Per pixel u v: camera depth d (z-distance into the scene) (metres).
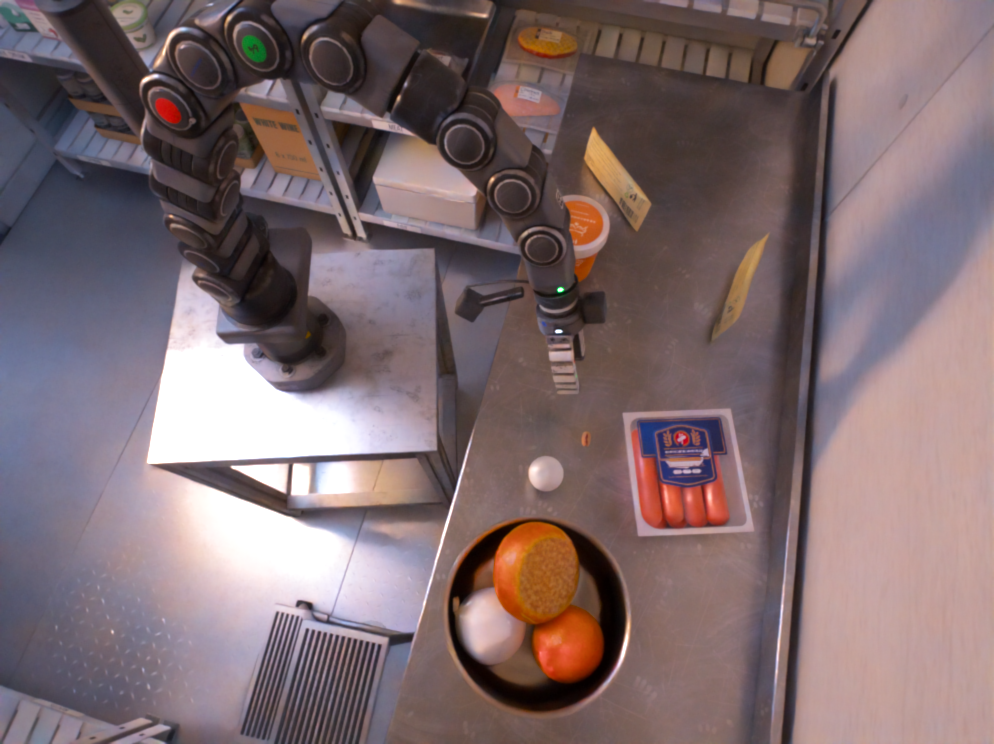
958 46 0.591
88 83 1.619
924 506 0.481
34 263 1.857
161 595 1.486
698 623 0.665
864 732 0.485
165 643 1.446
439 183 1.552
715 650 0.654
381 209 1.717
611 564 0.608
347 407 0.946
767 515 0.707
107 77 0.553
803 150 0.907
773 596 0.652
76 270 1.844
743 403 0.759
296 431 0.933
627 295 0.819
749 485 0.721
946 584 0.436
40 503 1.577
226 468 1.110
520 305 0.817
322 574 1.499
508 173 0.447
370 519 1.547
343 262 1.046
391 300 1.016
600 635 0.604
